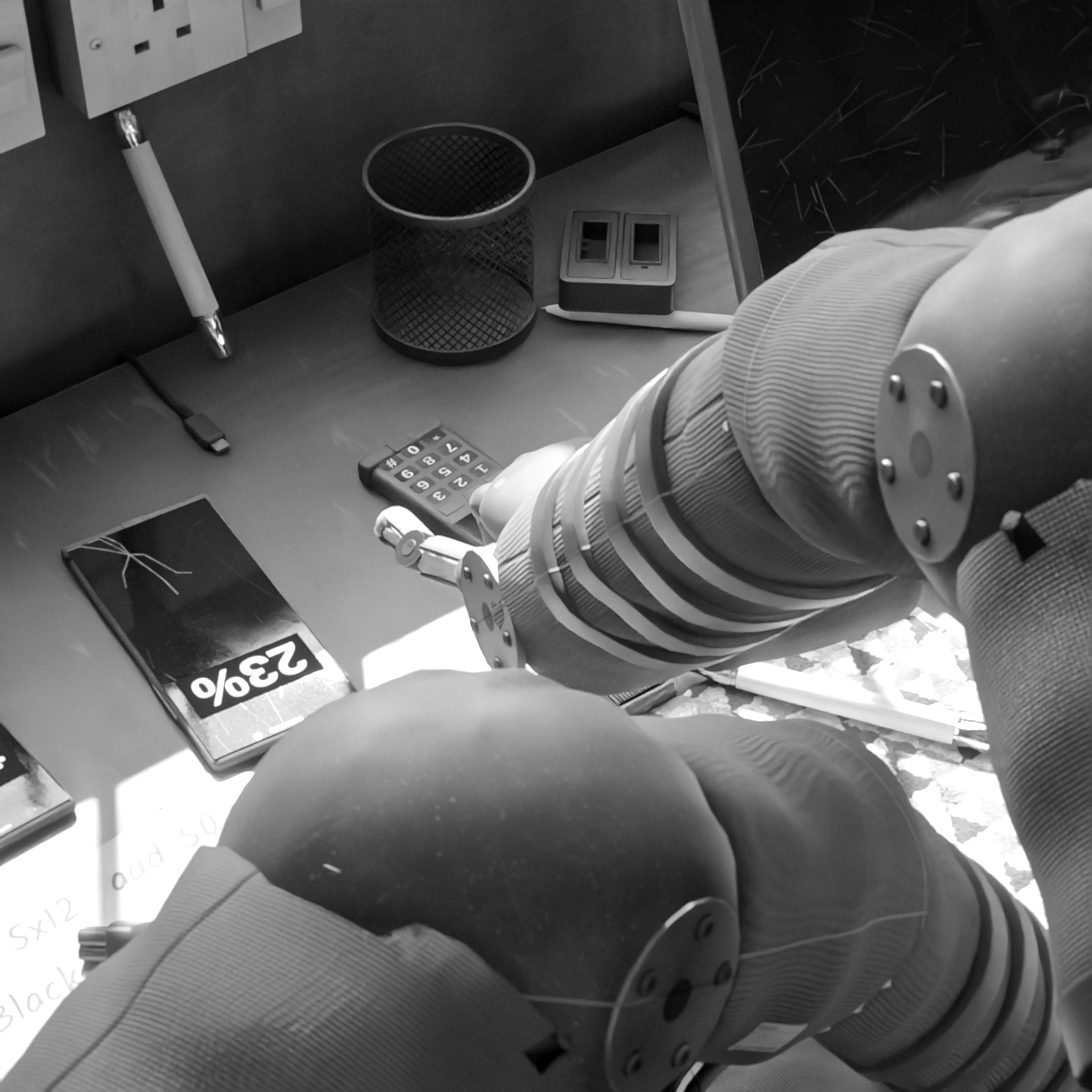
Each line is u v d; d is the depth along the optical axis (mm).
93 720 1135
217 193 1340
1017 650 451
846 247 576
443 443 1241
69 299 1323
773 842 519
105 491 1238
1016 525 455
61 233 1292
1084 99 1285
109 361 1367
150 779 1111
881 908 562
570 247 1326
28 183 1258
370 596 1187
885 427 491
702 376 618
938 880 599
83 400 1285
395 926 451
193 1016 435
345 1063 431
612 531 685
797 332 555
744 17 1146
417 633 1171
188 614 1168
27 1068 443
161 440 1264
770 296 582
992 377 455
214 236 1358
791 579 640
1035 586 448
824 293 557
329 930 446
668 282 1301
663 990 469
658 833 467
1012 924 664
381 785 463
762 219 1193
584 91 1461
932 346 470
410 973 442
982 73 1239
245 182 1347
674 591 676
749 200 1185
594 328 1320
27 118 1188
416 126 1398
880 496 516
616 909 457
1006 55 1244
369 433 1266
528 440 1261
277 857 466
